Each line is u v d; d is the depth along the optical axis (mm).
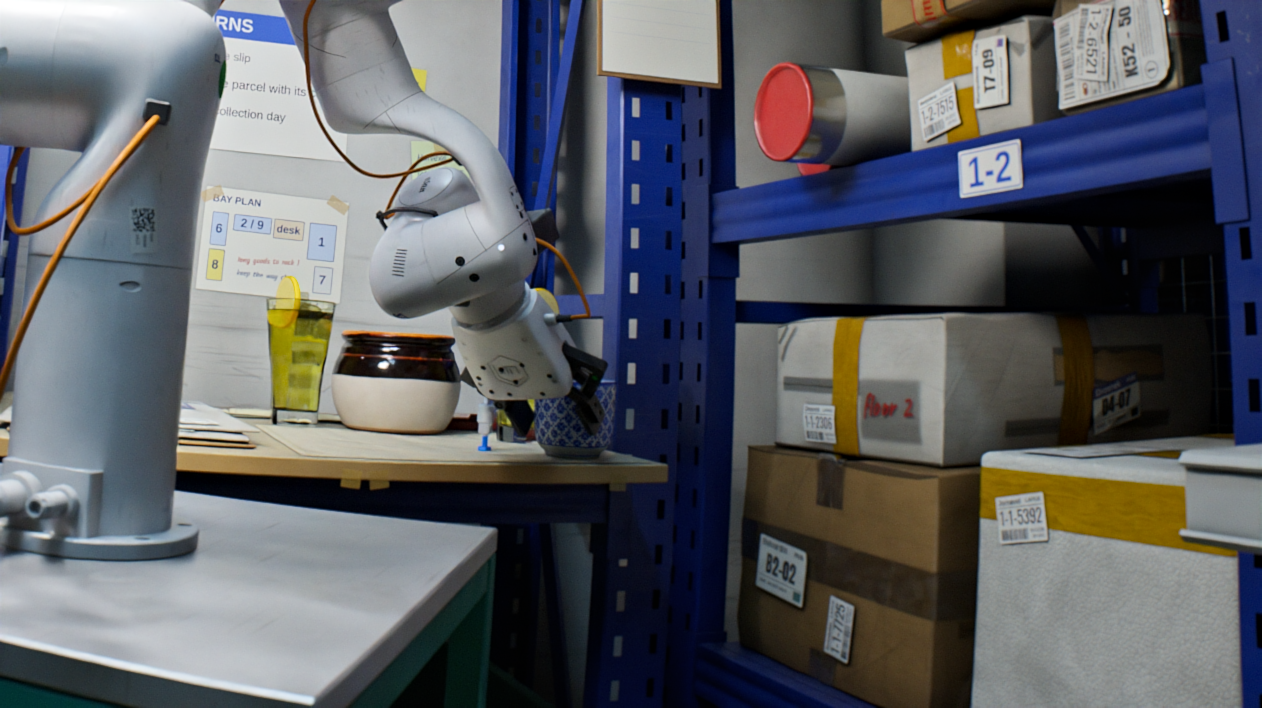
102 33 636
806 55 1891
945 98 966
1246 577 581
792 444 1183
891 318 1067
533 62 1711
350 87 938
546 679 1540
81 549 544
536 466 1030
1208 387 1050
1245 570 582
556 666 1281
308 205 1658
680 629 1231
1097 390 1001
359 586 534
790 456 1164
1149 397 1023
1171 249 1397
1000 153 879
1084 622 742
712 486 1249
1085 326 1026
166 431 600
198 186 648
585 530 1610
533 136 1680
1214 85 671
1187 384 1041
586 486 1167
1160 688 660
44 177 1596
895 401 1028
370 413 1254
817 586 1066
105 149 617
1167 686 655
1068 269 1539
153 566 545
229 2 1715
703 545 1228
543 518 1147
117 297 596
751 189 1256
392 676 459
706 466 1254
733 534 1649
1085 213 1391
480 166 906
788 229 1173
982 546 874
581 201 1742
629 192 1259
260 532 661
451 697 675
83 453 572
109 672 381
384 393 1249
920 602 914
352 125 942
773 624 1123
